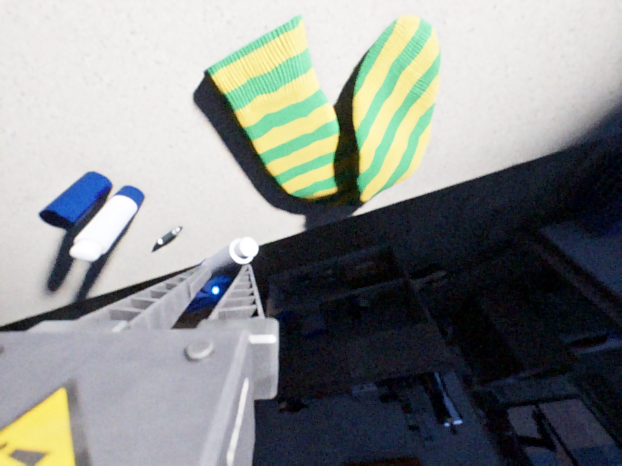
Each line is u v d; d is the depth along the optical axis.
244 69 0.122
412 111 0.149
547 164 1.135
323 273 1.445
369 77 0.130
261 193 0.196
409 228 1.405
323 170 0.175
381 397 1.081
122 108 0.137
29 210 0.184
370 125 0.147
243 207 0.206
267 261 1.507
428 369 0.896
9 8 0.103
